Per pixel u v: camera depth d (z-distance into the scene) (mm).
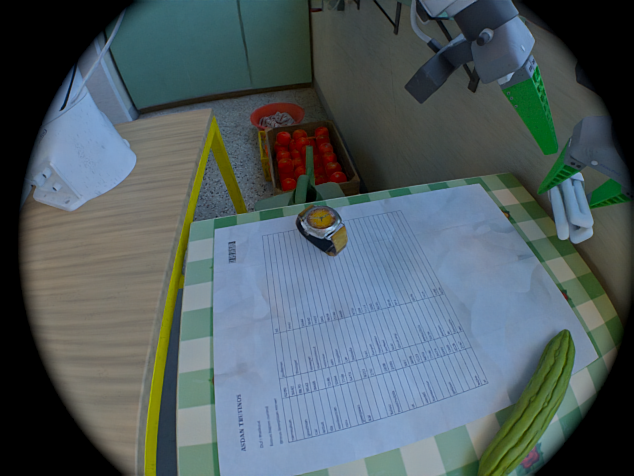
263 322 293
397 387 253
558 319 287
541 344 271
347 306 304
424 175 793
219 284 322
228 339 282
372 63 995
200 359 270
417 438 225
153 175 429
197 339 283
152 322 279
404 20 701
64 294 297
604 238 316
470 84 517
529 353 266
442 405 241
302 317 297
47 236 355
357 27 1058
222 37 1872
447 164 669
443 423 232
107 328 274
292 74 2214
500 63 206
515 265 333
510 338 277
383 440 226
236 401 246
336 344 279
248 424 234
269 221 381
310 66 2191
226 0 1677
